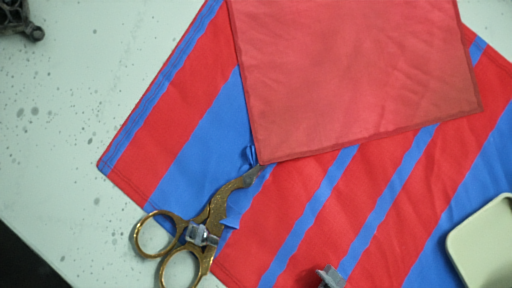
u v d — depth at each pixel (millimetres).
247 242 709
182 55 743
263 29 748
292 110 733
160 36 747
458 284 705
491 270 706
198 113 732
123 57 742
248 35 747
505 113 737
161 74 739
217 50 744
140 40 746
